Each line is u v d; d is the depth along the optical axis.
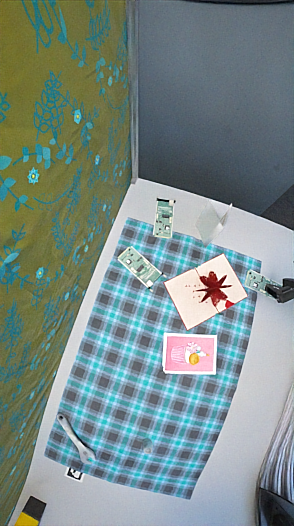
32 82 0.144
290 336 0.559
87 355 0.550
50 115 0.200
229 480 0.426
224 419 0.494
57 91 0.187
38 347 0.377
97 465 0.453
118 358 0.547
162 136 0.824
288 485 0.403
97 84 0.256
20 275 0.260
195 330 0.569
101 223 0.540
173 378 0.532
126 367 0.541
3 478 0.293
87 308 0.588
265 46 0.356
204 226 0.602
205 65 0.452
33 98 0.160
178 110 0.670
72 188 0.325
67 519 0.396
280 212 1.525
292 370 0.527
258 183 0.874
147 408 0.509
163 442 0.478
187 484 0.428
